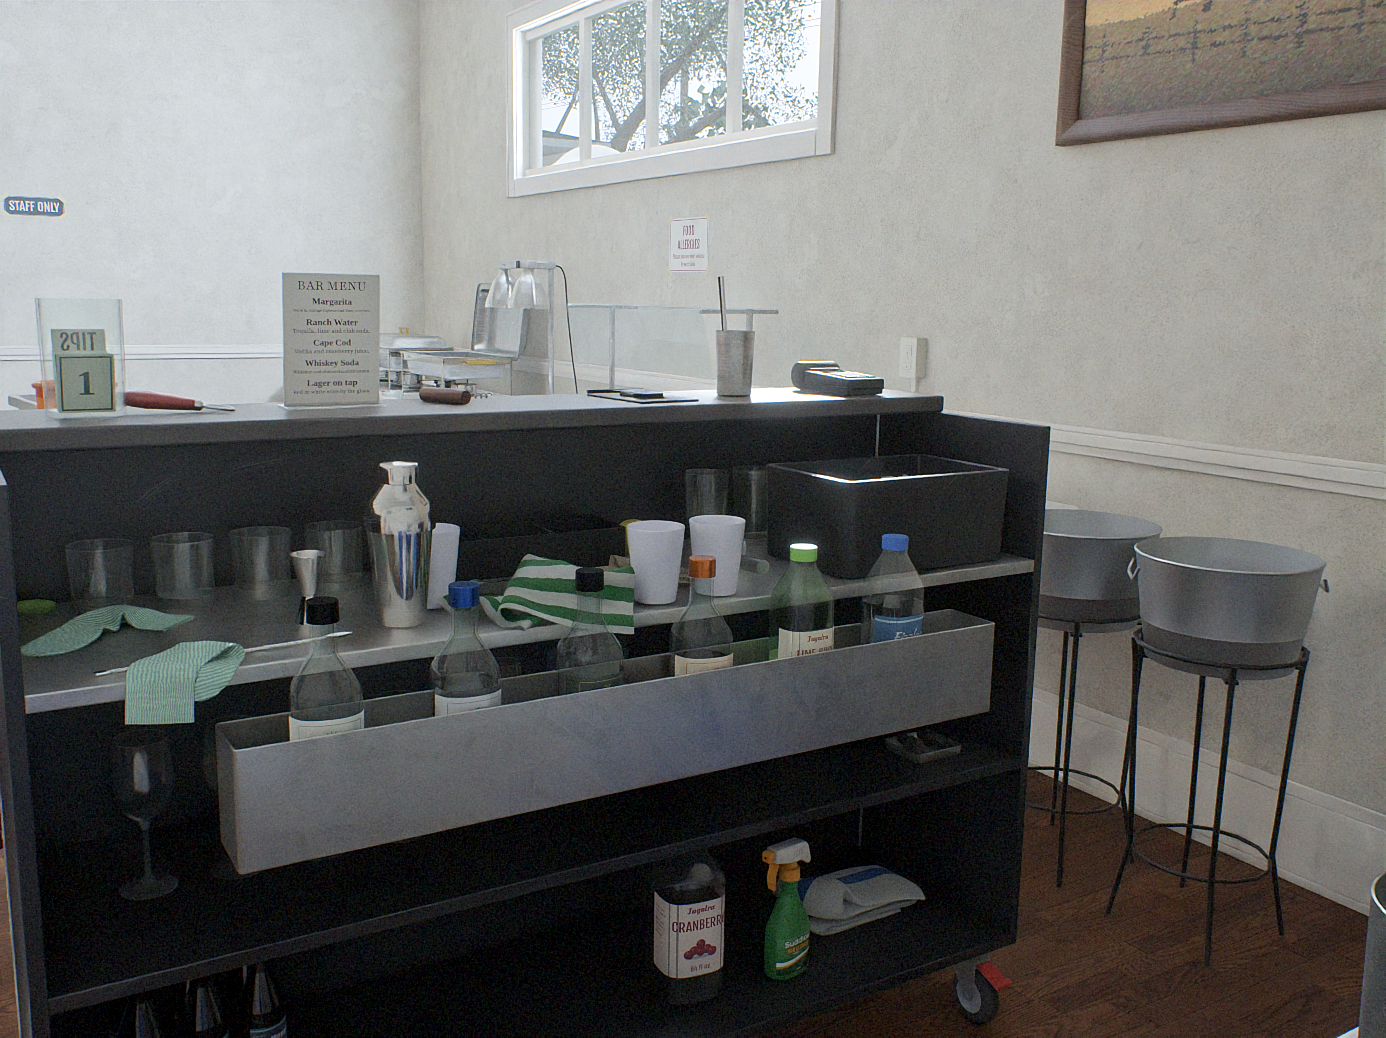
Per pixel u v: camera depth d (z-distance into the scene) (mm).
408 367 6110
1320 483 2589
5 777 1436
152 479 1693
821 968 2038
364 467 1845
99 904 1544
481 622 1595
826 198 3931
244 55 6431
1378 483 2477
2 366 6076
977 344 3417
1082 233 3082
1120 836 2929
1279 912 2465
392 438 1861
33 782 1674
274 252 6661
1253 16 2638
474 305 6488
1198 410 2838
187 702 1349
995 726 2149
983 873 2202
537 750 1492
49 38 5966
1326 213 2547
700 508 2171
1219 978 2321
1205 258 2793
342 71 6700
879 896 2195
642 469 2097
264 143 6549
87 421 1546
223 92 6406
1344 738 2599
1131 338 2981
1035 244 3213
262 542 1784
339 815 1373
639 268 4980
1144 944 2438
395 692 1926
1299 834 2689
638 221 4958
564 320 5595
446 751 1429
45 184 6052
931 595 2263
